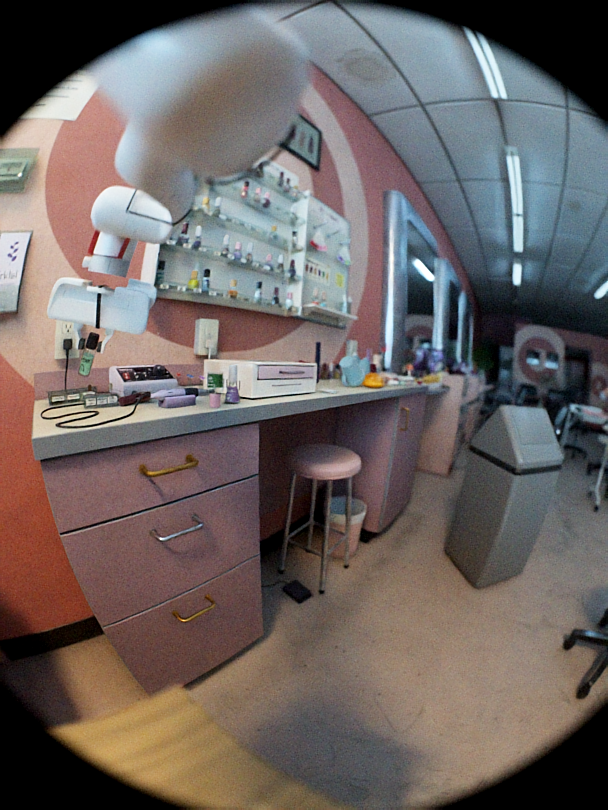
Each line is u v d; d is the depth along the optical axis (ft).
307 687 2.095
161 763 0.182
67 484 1.060
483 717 1.331
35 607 1.520
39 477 1.771
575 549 3.824
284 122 0.360
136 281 1.330
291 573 4.083
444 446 8.228
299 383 2.648
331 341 5.080
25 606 1.414
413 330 7.226
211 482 1.830
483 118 3.560
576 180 3.990
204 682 1.972
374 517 4.821
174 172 0.680
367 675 2.248
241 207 2.980
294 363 2.552
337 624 3.076
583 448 11.542
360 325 5.817
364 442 4.802
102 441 1.182
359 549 4.791
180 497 1.644
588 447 11.745
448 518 5.804
